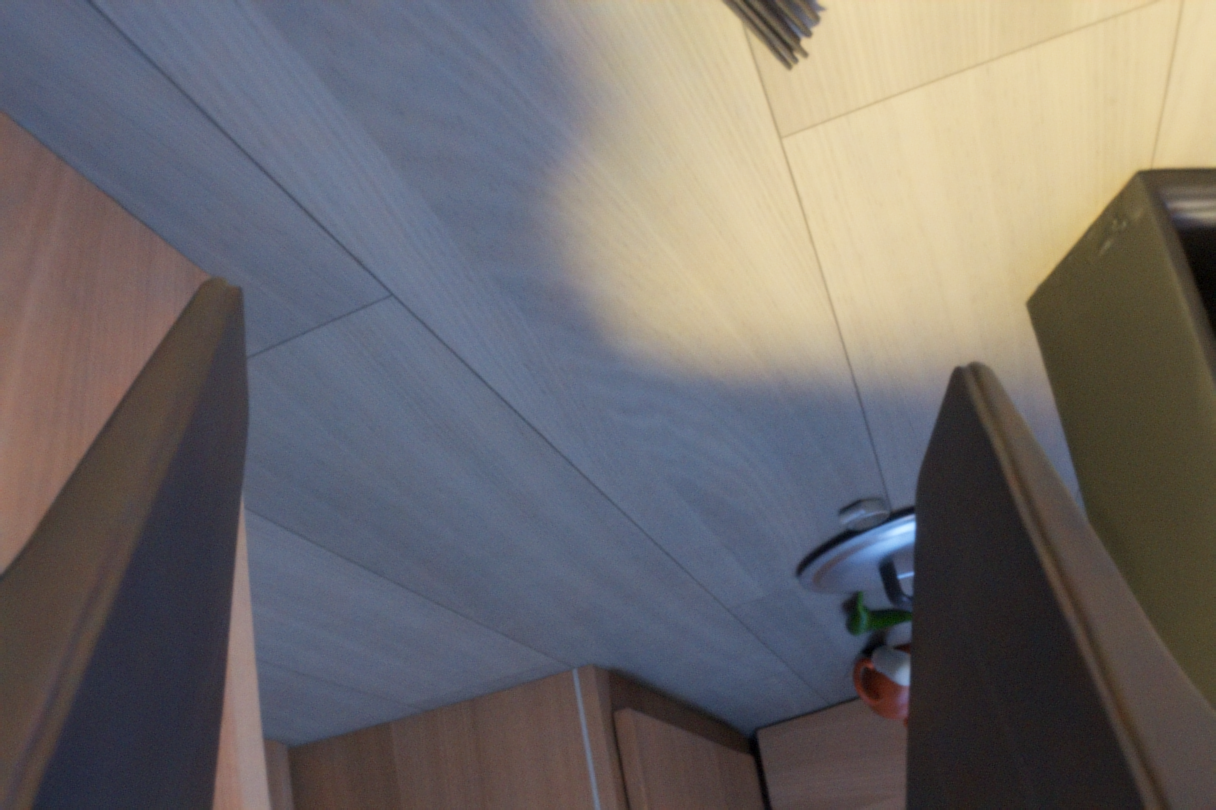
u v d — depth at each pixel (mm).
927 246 478
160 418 68
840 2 335
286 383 465
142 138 319
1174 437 446
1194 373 430
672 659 1066
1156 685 64
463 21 311
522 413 537
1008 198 456
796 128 387
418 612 774
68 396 295
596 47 332
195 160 334
